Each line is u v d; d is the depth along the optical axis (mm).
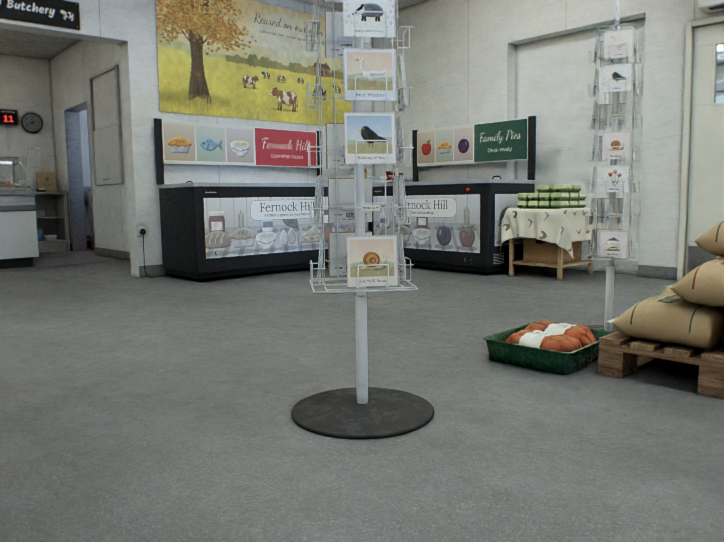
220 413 2049
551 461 1637
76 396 2237
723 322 2212
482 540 1261
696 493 1436
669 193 5078
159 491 1494
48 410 2085
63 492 1487
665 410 2006
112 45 7312
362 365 2012
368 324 3481
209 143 6053
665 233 5133
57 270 6493
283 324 3512
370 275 1850
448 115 6749
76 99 8436
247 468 1622
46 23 5018
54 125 9288
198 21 5946
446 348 2900
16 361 2741
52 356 2828
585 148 5765
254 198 5650
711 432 1807
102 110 7727
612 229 3000
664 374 2413
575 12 5540
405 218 1934
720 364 2094
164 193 5656
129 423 1960
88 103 8089
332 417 1941
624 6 5203
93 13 5283
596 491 1462
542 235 5182
